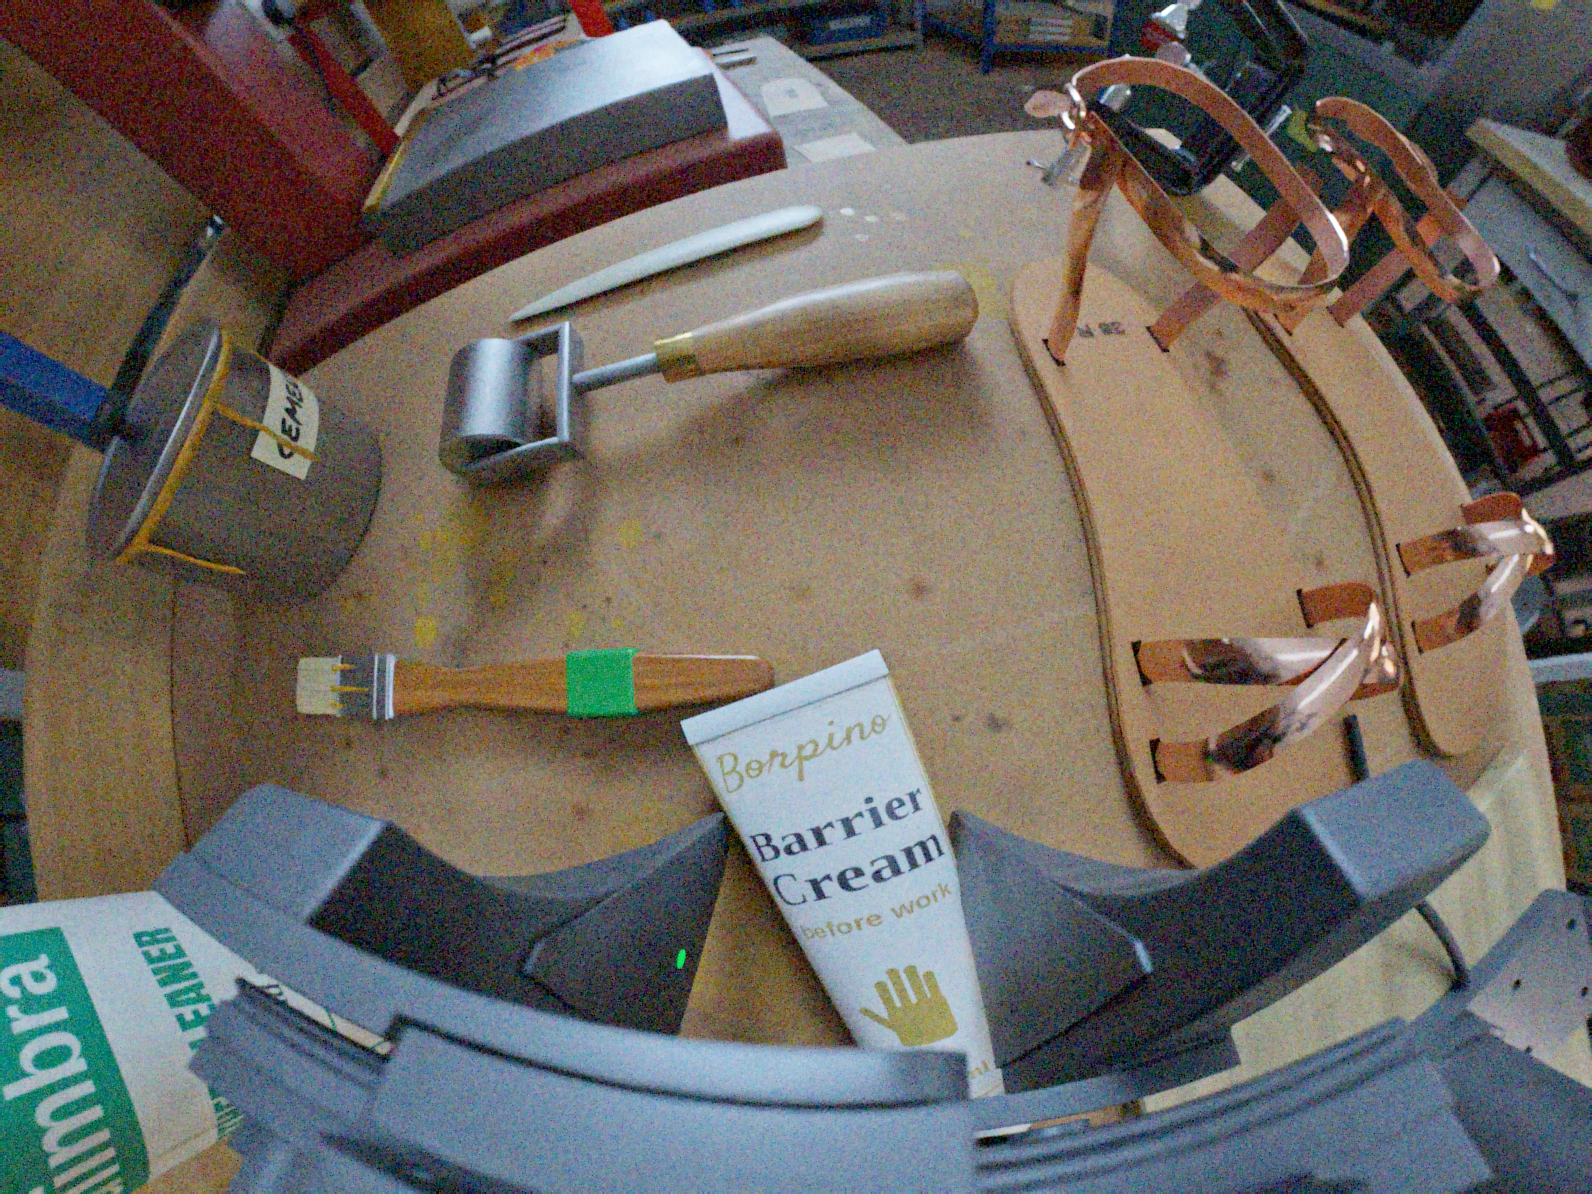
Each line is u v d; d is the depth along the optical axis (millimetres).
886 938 98
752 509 168
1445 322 751
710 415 183
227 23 127
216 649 205
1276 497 134
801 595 157
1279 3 61
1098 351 154
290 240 312
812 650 151
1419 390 683
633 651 152
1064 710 132
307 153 250
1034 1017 54
